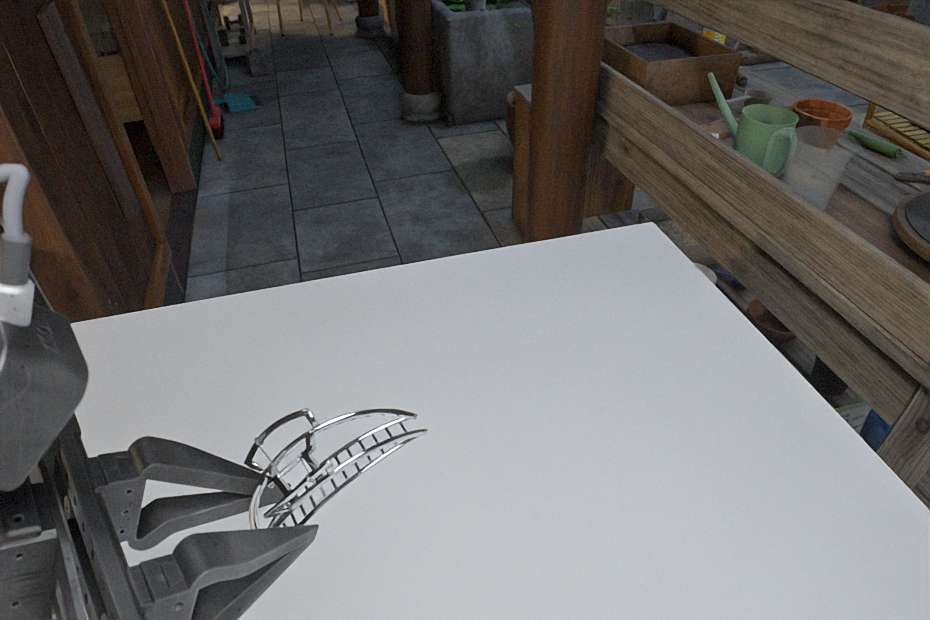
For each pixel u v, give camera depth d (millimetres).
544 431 650
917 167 1364
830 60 936
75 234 1416
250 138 3492
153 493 596
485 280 862
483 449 633
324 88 4120
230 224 2746
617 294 831
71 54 1541
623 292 834
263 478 290
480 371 722
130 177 1933
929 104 795
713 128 1511
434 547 548
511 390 697
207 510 286
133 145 3466
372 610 504
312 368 730
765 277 1208
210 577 222
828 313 1064
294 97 4000
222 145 3427
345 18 5602
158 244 2100
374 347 757
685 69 1601
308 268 2464
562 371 719
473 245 2572
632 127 1553
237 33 4797
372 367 730
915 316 875
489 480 603
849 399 1568
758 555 534
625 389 694
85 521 229
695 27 4479
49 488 214
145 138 3539
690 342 753
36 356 165
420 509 579
